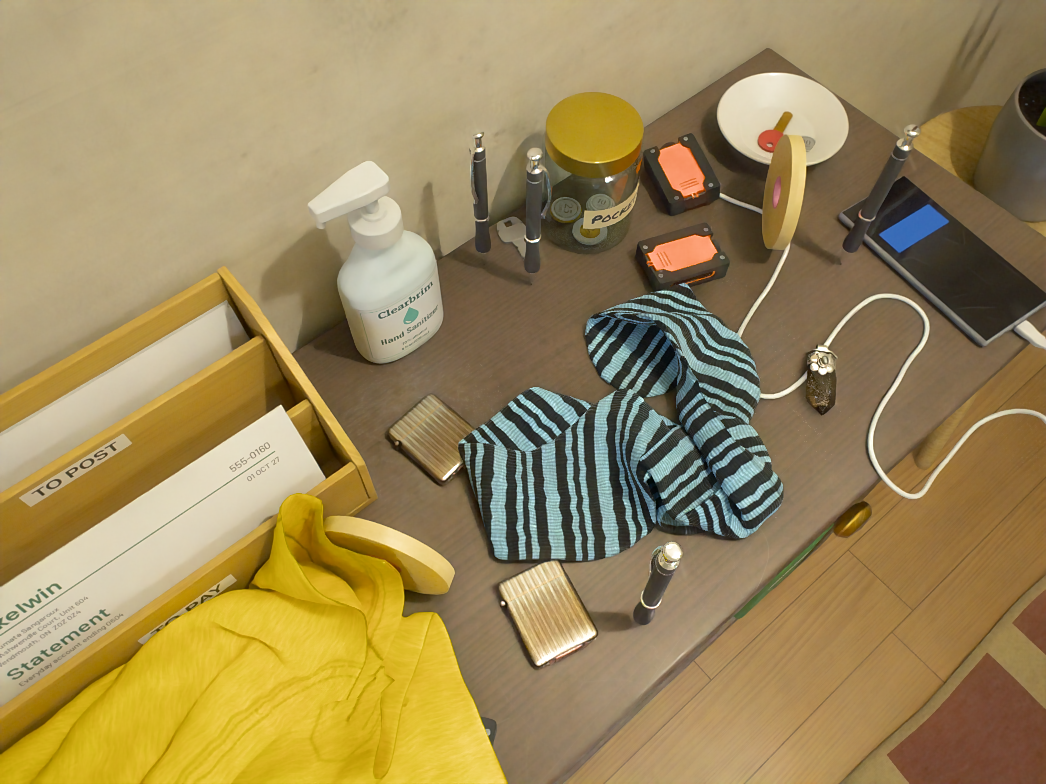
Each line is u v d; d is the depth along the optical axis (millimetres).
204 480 497
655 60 716
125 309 520
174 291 536
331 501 536
